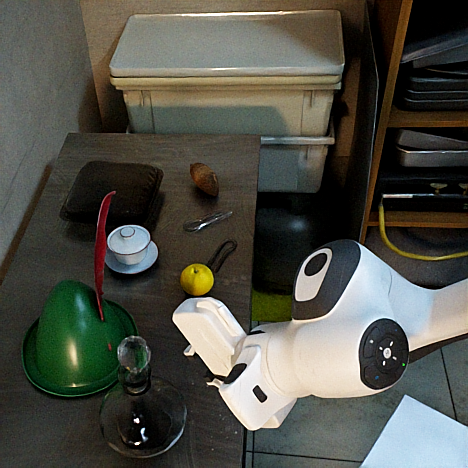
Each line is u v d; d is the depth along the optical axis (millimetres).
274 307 2530
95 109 2444
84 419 1145
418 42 1749
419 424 1097
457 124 1839
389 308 662
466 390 2208
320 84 1913
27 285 1399
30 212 1817
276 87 1938
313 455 2077
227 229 1479
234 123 2065
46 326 1190
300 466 2053
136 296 1350
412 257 2151
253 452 2101
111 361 1206
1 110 1603
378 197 2117
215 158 1683
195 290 1301
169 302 1330
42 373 1211
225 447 1085
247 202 1543
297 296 703
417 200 2161
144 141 1766
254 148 1701
